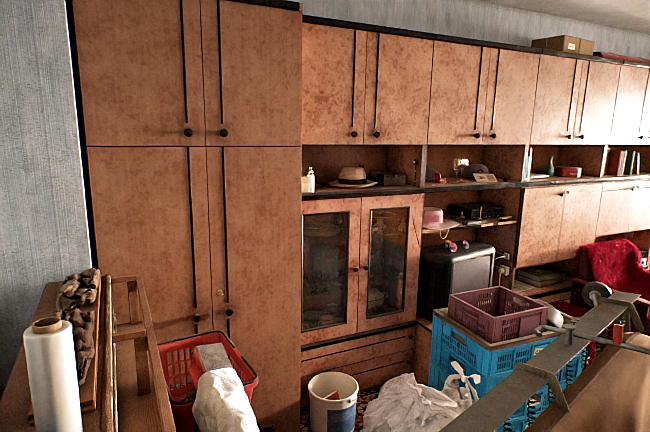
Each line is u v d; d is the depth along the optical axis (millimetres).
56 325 754
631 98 3429
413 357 2912
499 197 3266
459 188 2785
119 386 1366
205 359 1367
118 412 1243
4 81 1495
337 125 2328
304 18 2121
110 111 1679
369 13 2747
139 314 1875
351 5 2683
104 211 1737
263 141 1973
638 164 3742
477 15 3128
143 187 1784
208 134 1859
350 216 2475
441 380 2161
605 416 553
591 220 3503
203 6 1755
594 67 3163
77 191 1655
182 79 1772
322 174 2789
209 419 1264
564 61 3012
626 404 616
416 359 2883
